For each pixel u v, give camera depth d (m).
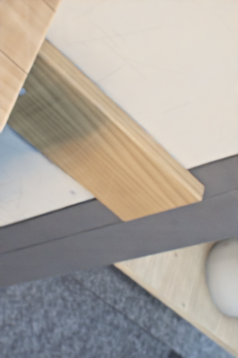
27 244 1.114
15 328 1.422
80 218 1.017
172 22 0.700
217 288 1.458
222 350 1.851
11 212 1.053
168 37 0.717
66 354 1.496
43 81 0.777
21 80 0.327
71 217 1.021
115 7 0.703
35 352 1.442
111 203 0.926
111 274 1.639
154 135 0.840
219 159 0.848
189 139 0.830
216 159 0.846
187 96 0.776
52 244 1.094
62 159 0.878
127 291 1.662
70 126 0.825
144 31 0.718
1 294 1.418
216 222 0.943
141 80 0.774
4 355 1.389
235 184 0.871
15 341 1.415
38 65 0.759
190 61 0.735
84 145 0.846
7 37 0.326
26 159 0.940
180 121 0.810
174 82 0.764
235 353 1.501
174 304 1.394
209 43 0.709
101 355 1.562
